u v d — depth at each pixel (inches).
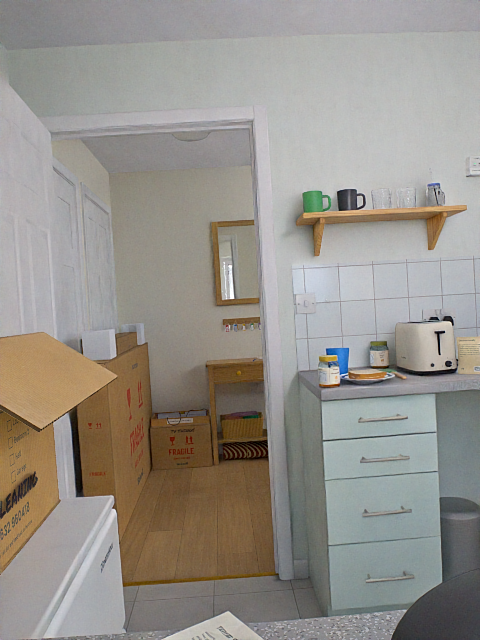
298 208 89.88
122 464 117.66
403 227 90.66
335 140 89.79
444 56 90.09
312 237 90.11
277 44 88.94
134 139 138.28
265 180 88.98
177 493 138.14
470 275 91.12
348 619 19.21
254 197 91.26
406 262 90.62
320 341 90.44
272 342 89.81
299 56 89.14
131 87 88.21
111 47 87.89
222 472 153.66
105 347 114.38
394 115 90.05
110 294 162.52
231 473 152.23
